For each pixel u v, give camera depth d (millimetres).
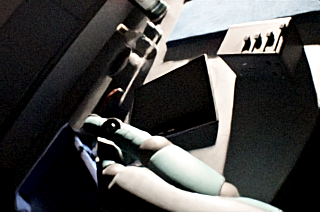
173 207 86
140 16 682
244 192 175
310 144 165
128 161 184
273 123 193
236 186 184
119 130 139
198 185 91
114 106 459
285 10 243
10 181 744
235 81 262
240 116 228
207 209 80
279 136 181
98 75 640
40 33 702
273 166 169
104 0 772
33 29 691
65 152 489
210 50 334
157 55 452
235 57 225
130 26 694
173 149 114
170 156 109
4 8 639
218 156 220
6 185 739
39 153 625
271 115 200
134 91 435
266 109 208
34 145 705
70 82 754
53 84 730
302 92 185
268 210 73
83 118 539
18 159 722
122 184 106
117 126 141
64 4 717
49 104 737
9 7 645
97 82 613
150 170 110
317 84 177
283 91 203
